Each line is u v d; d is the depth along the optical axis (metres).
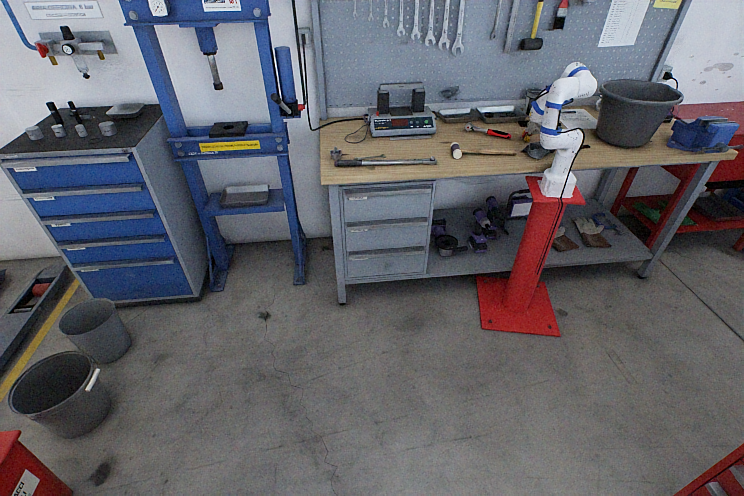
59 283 2.352
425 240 2.030
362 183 1.779
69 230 1.886
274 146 2.002
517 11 1.969
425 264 2.140
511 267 2.231
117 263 2.017
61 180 1.722
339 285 2.165
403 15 1.924
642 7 2.020
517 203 2.388
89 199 1.794
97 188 1.743
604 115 1.874
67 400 1.529
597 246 2.355
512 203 2.389
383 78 2.105
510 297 2.170
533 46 2.017
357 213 1.875
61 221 1.817
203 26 1.609
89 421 1.679
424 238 2.021
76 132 1.786
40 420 1.537
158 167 1.867
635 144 1.860
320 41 1.941
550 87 1.511
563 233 2.472
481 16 1.966
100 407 1.715
